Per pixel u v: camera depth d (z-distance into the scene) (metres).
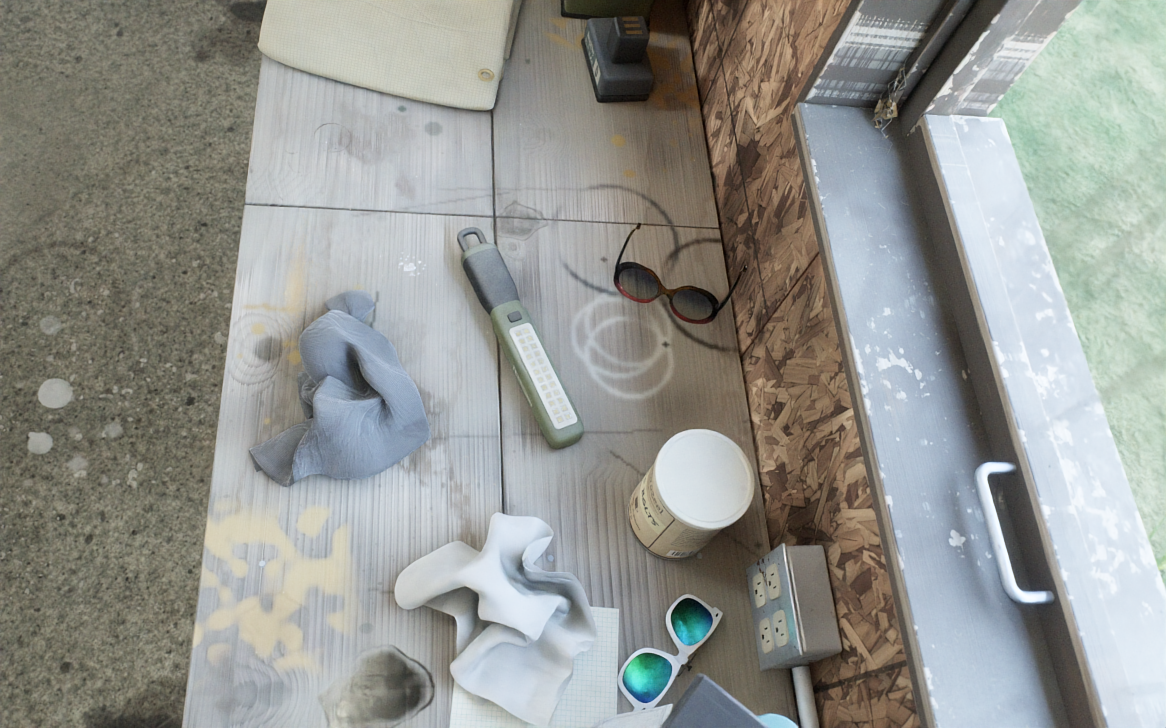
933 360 0.837
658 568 0.988
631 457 1.041
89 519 1.810
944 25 0.854
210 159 2.234
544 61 1.289
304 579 0.917
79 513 1.812
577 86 1.279
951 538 0.759
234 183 2.216
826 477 0.899
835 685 0.872
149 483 1.862
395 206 1.135
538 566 0.965
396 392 0.966
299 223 1.100
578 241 1.161
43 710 1.650
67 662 1.691
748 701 0.942
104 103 2.252
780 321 1.018
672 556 0.980
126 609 1.749
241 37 2.421
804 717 0.889
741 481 0.904
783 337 1.009
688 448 0.910
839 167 0.924
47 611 1.723
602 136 1.246
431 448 1.003
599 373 1.082
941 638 0.718
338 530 0.945
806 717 0.889
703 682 0.569
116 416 1.911
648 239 1.183
